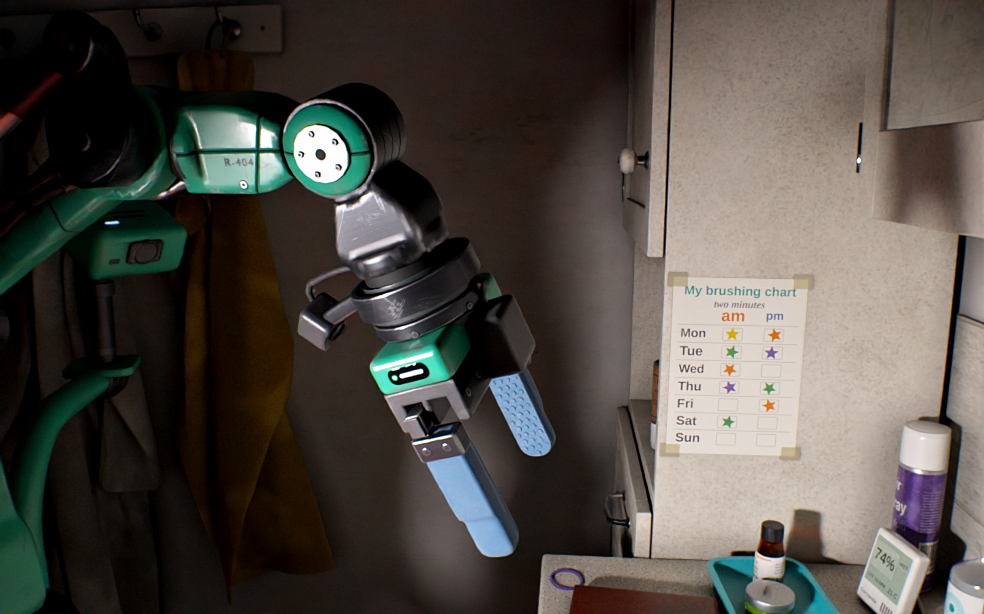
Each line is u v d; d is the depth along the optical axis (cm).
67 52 29.0
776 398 89.0
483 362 33.8
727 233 86.4
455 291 32.2
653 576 88.9
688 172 85.6
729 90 83.8
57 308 127.0
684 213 86.4
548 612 81.5
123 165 31.2
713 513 92.1
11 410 129.7
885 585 79.3
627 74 124.2
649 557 96.2
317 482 144.3
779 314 87.3
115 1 132.3
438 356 31.1
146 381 143.9
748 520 91.8
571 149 130.1
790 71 82.9
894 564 78.7
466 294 33.0
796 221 85.5
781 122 83.9
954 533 85.1
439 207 33.7
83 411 133.9
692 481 91.6
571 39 127.1
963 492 83.5
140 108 32.3
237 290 123.6
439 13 128.1
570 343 135.7
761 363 88.4
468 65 129.2
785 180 84.9
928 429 82.6
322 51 130.8
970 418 82.6
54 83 30.0
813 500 90.8
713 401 89.7
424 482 142.5
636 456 111.5
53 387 127.1
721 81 83.7
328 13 129.6
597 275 133.3
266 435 128.3
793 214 85.4
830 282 86.3
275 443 134.9
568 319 135.1
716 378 89.2
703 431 90.4
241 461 128.2
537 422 40.1
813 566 90.9
